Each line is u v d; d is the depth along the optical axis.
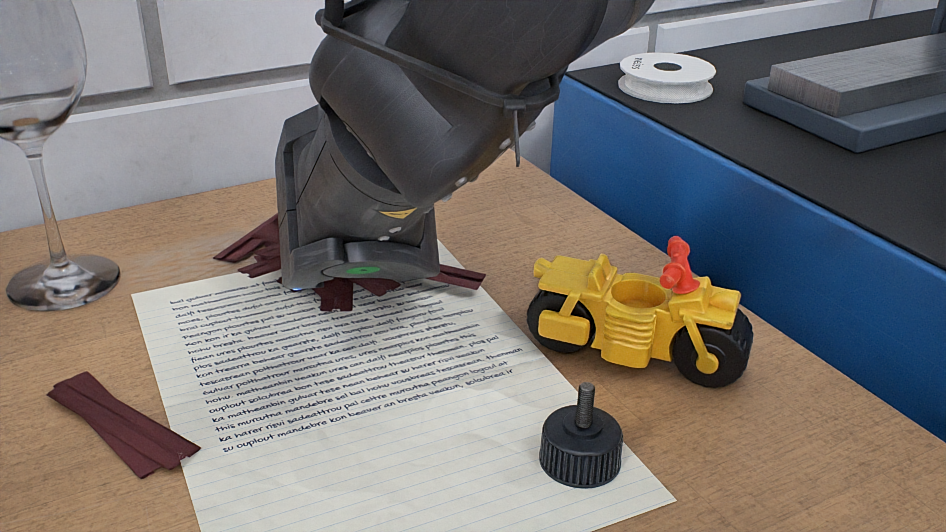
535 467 0.463
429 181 0.337
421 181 0.339
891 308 0.570
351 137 0.383
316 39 0.754
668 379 0.528
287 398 0.508
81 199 0.720
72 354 0.541
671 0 0.914
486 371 0.531
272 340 0.555
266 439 0.478
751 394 0.517
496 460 0.467
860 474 0.462
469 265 0.637
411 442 0.478
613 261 0.644
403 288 0.608
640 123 0.744
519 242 0.666
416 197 0.347
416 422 0.492
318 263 0.465
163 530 0.424
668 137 0.717
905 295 0.559
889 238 0.567
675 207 0.730
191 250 0.650
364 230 0.446
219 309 0.584
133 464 0.459
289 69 0.762
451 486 0.451
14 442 0.475
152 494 0.444
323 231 0.463
